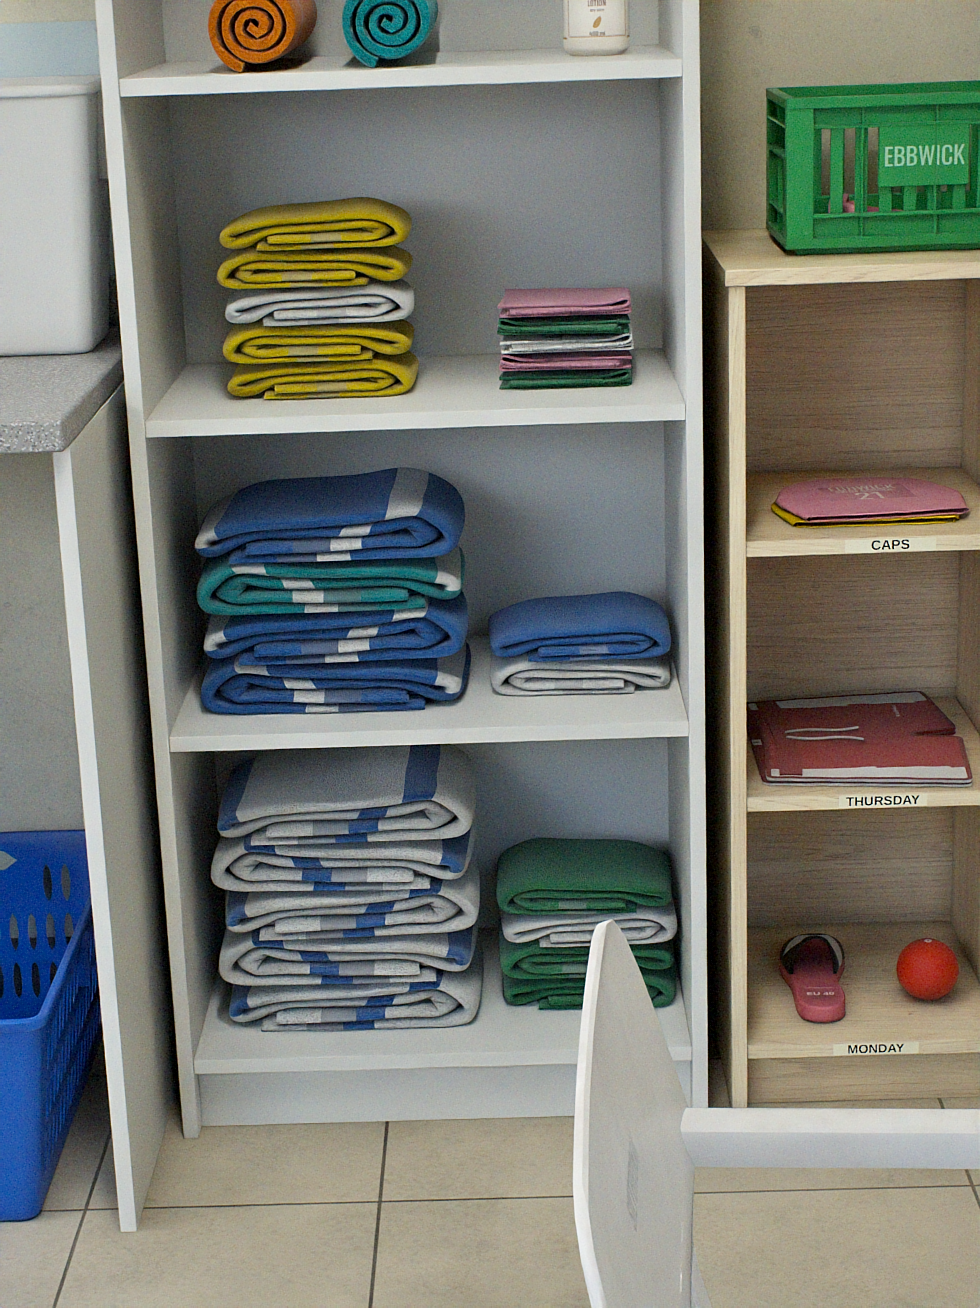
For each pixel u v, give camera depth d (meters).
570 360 2.666
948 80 2.828
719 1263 2.510
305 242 2.607
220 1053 2.804
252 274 2.628
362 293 2.634
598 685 2.759
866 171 2.591
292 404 2.635
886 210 2.603
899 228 2.608
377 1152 2.767
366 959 2.837
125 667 2.655
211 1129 2.836
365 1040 2.823
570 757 3.067
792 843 3.099
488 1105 2.831
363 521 2.675
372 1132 2.814
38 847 3.083
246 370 2.676
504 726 2.668
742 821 2.714
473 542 2.986
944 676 3.032
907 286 2.890
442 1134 2.803
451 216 2.870
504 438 2.948
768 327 2.905
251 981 2.834
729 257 2.626
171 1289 2.499
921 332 2.905
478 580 3.000
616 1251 1.187
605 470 2.958
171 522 2.749
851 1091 2.844
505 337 2.695
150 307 2.638
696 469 2.577
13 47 2.824
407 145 2.846
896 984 2.944
